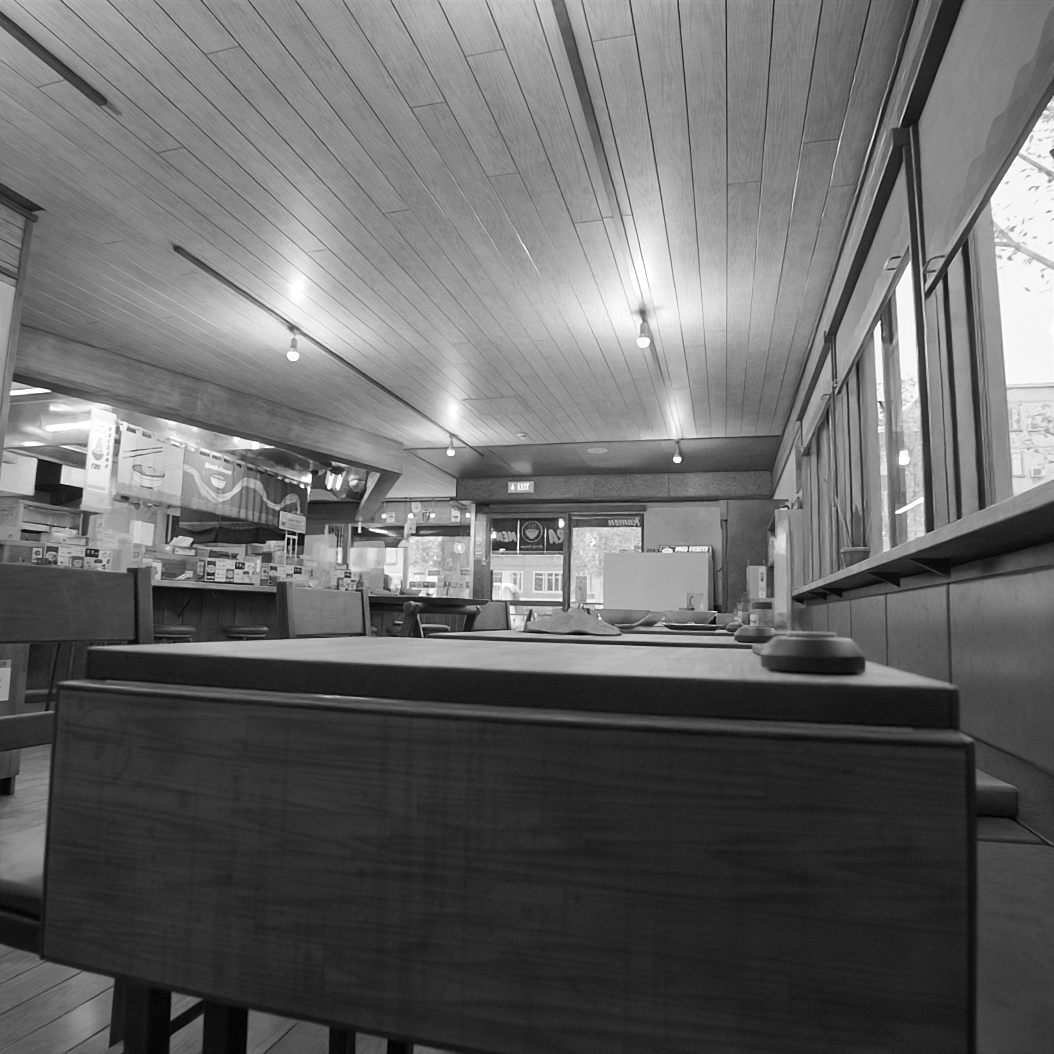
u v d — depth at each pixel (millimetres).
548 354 4964
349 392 5935
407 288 3993
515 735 503
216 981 539
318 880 528
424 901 505
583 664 617
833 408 3561
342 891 522
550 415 6480
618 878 474
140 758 580
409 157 2820
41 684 4315
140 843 571
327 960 518
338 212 3229
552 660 663
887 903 431
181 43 2228
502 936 488
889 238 2335
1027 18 1215
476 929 494
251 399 6066
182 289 4041
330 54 2280
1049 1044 507
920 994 420
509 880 492
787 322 4304
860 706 475
